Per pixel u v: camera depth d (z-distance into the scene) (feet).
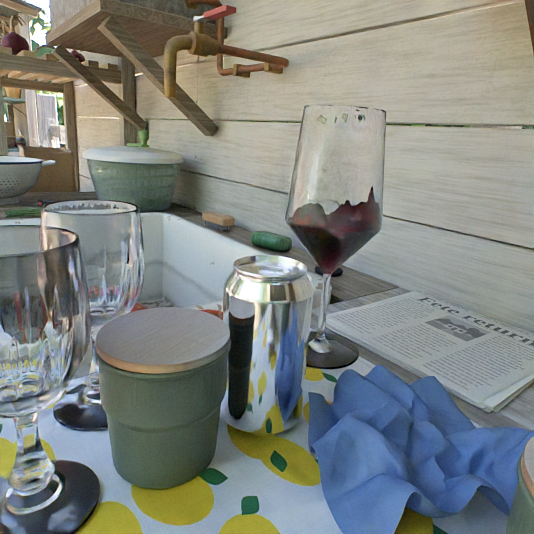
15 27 12.362
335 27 2.458
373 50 2.260
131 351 0.805
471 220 1.943
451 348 1.555
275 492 0.891
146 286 3.439
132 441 0.830
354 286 2.223
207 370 0.824
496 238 1.863
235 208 3.529
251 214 3.352
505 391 1.302
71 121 7.231
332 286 2.199
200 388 0.822
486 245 1.898
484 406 1.226
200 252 2.920
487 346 1.591
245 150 3.324
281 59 2.603
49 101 11.135
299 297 0.957
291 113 2.838
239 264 1.050
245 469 0.947
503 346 1.601
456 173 1.975
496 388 1.312
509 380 1.364
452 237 2.023
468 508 0.886
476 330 1.726
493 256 1.879
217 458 0.973
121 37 2.955
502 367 1.444
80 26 3.278
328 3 2.480
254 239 2.841
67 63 4.158
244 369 0.983
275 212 3.102
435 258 2.107
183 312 0.994
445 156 2.009
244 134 3.311
